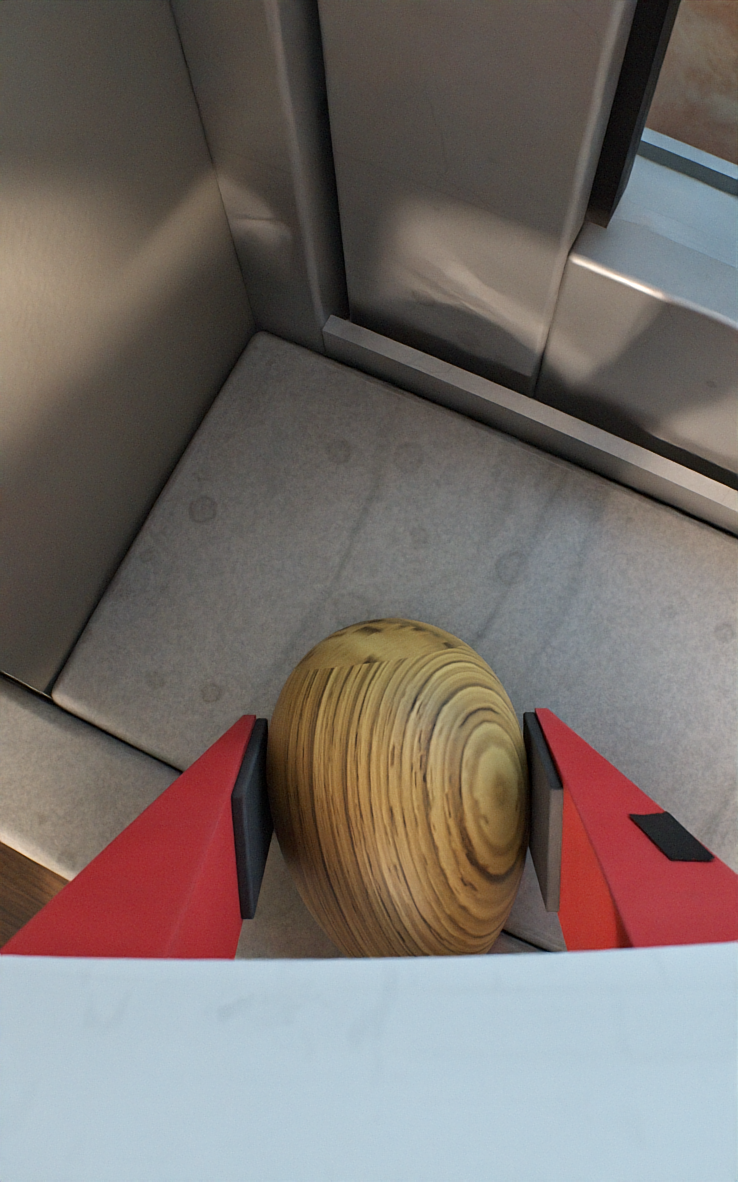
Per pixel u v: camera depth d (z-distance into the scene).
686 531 0.208
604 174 0.153
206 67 0.145
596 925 0.126
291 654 0.203
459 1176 0.053
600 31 0.116
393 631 0.164
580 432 0.205
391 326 0.212
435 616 0.205
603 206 0.161
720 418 0.187
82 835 0.195
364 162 0.163
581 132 0.134
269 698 0.201
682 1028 0.065
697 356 0.173
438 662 0.161
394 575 0.207
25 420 0.154
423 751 0.153
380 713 0.154
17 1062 0.062
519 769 0.164
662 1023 0.066
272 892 0.192
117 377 0.176
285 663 0.203
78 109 0.129
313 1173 0.054
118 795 0.197
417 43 0.132
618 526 0.209
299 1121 0.058
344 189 0.173
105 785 0.197
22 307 0.139
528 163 0.146
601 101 0.129
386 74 0.141
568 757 0.158
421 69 0.137
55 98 0.123
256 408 0.217
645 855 0.126
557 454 0.215
